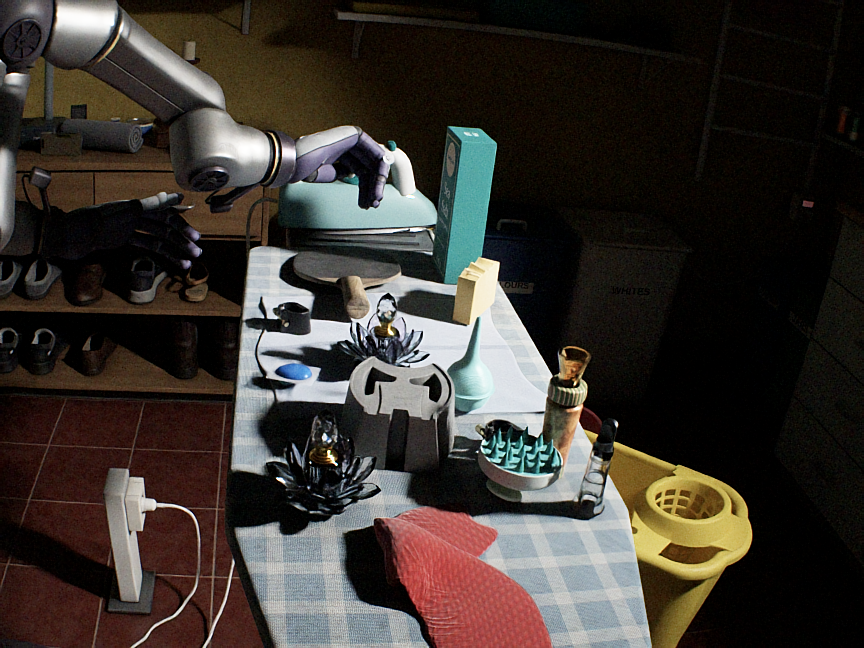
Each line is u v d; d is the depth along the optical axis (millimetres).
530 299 2488
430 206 1404
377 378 822
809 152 2807
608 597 642
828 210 2932
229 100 2422
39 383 2296
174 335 2378
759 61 2617
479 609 612
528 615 611
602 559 685
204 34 2313
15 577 1675
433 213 1410
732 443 2586
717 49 2518
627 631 607
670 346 3078
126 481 1585
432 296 1147
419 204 1390
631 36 2381
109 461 2137
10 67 621
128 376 2402
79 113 2205
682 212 2840
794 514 2248
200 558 1856
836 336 2077
